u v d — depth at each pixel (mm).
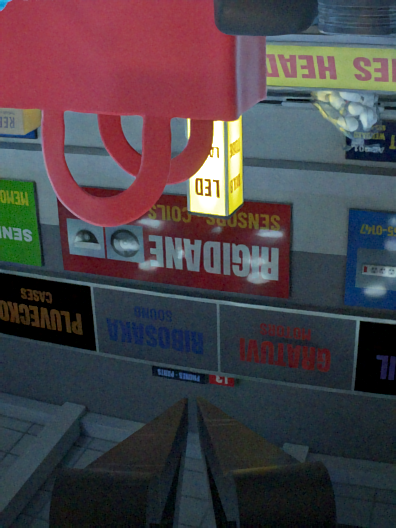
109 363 11753
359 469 10500
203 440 191
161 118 622
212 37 589
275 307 10253
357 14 341
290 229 9967
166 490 160
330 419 10692
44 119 669
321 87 1833
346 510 10040
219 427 181
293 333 10286
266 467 142
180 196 10336
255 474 138
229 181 2079
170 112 619
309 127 9496
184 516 10109
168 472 164
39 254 11473
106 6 613
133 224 10727
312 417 10785
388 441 10476
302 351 10324
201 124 725
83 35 633
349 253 9743
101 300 11233
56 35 645
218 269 10478
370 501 10181
